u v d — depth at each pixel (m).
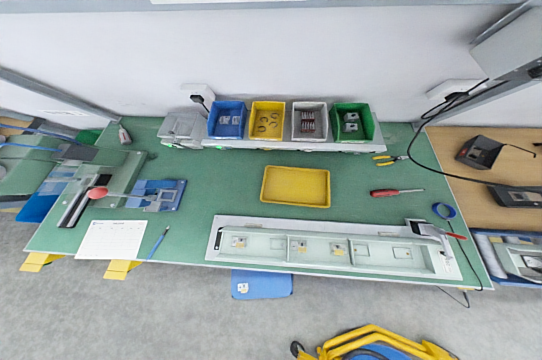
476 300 1.017
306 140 0.559
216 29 0.355
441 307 1.009
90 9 0.294
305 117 0.592
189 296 1.083
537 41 0.246
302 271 0.542
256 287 0.774
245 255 0.531
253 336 0.983
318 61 0.434
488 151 0.729
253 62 0.449
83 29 0.371
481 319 0.977
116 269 0.569
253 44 0.390
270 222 0.604
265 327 0.999
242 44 0.391
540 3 0.249
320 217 0.617
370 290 1.060
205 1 0.267
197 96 0.569
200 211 0.645
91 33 0.380
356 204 0.633
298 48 0.395
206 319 1.027
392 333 0.923
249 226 0.586
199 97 0.569
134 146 0.800
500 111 0.656
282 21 0.331
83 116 0.944
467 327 0.964
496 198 0.627
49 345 1.000
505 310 0.991
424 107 0.653
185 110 0.792
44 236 0.625
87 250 0.596
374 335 0.884
